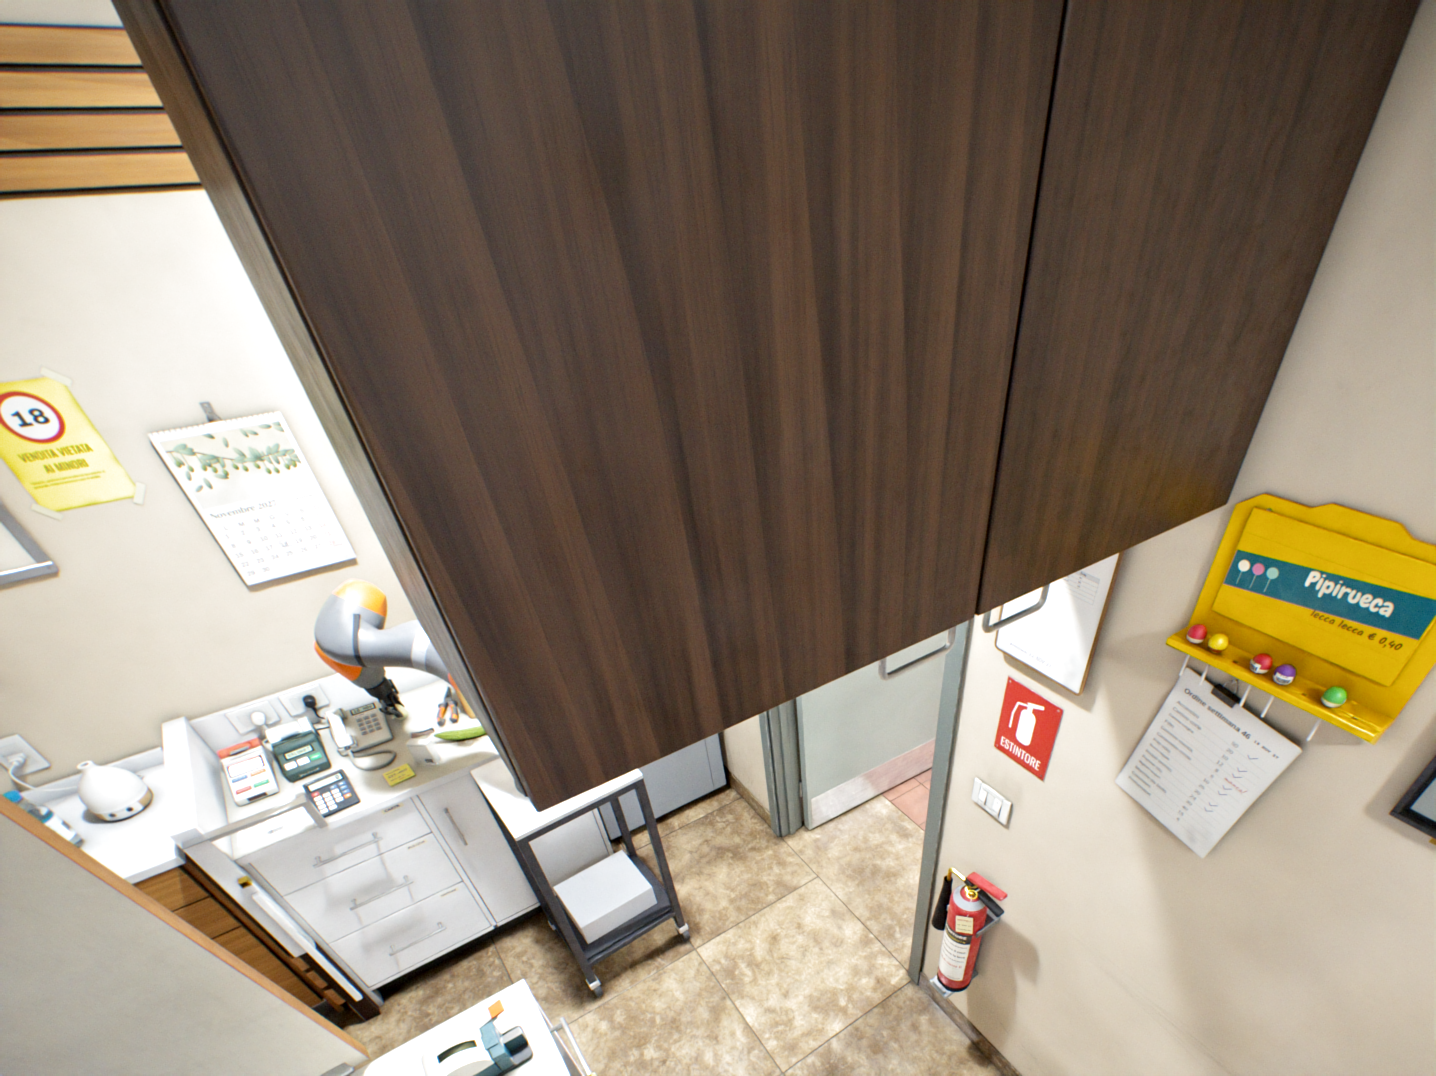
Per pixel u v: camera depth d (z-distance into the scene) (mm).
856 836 3108
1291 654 979
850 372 499
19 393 1609
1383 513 830
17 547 1738
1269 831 1136
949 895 1937
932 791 1896
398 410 356
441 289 339
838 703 2740
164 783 2105
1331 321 792
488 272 346
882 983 2575
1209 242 648
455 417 372
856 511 574
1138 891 1440
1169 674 1159
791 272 435
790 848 3063
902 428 555
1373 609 870
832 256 445
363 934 2328
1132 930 1506
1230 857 1219
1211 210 626
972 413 590
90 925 818
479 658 453
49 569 1789
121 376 1688
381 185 308
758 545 534
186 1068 1066
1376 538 840
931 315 513
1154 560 1093
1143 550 1100
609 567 472
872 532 597
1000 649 1434
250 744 2177
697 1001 2535
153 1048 1001
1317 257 765
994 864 1827
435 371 356
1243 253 686
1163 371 714
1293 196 683
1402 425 781
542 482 416
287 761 2147
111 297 1612
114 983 890
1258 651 1014
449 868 2387
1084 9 453
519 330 367
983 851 1843
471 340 357
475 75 306
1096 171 529
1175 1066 1588
